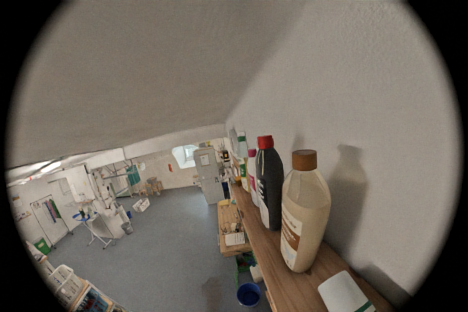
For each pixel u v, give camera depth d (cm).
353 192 13.1
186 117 89.4
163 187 482.0
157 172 468.0
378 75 6.3
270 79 31.5
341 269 10.8
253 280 103.3
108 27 6.2
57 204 119.3
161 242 181.7
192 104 60.0
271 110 36.4
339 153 15.6
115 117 39.1
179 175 477.7
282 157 36.3
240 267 115.8
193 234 207.7
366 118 9.8
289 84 24.1
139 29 9.6
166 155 437.4
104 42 8.0
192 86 38.5
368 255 8.0
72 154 61.8
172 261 139.0
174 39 14.8
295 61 19.4
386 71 5.2
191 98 50.7
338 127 14.8
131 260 123.9
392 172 6.9
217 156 472.1
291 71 21.8
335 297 5.7
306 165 12.8
